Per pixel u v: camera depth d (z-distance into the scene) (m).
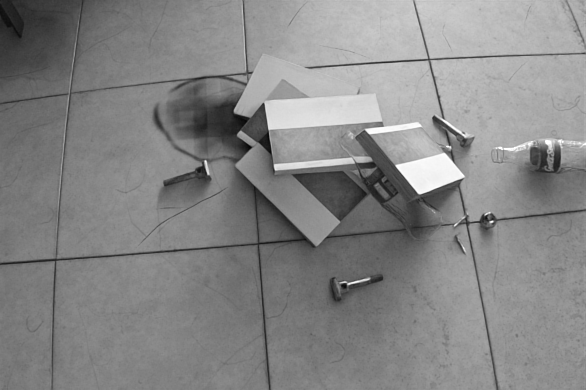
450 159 0.844
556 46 0.930
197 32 0.946
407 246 0.792
